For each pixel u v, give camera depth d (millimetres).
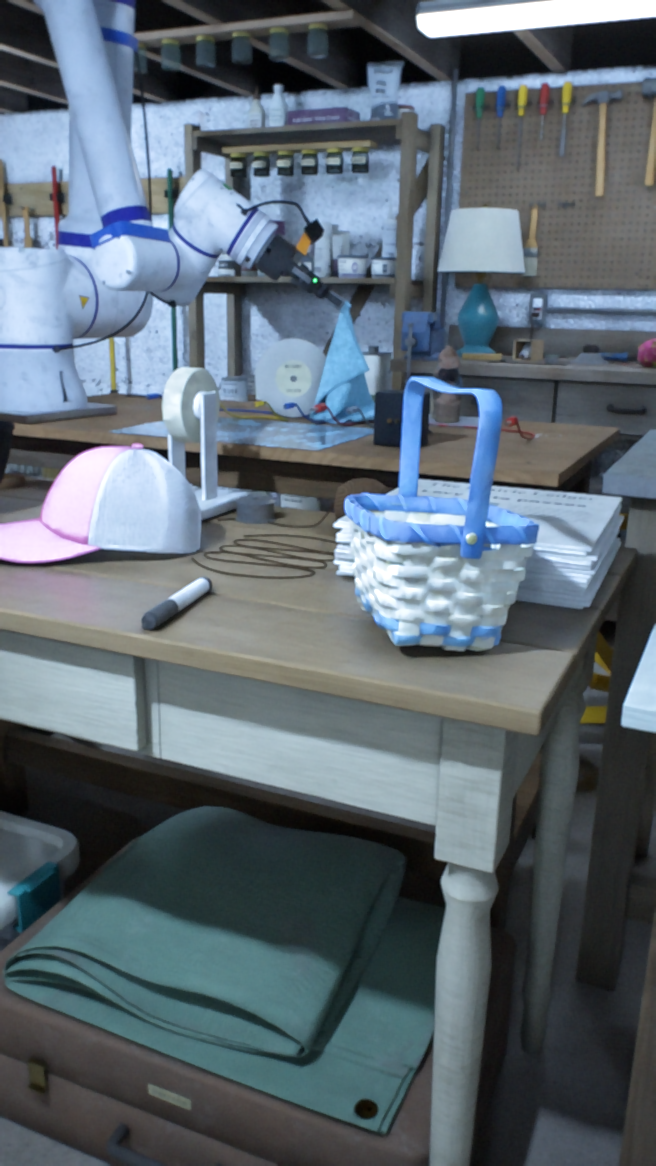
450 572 813
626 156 3235
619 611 1395
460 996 890
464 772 822
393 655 850
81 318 1809
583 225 3348
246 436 1589
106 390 4410
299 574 1093
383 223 3676
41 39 3229
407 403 953
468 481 1418
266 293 3948
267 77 3818
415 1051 1155
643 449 1546
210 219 1695
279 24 2715
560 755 1275
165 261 1681
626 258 3318
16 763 1983
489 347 3599
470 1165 1246
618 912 1522
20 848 1565
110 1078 1186
